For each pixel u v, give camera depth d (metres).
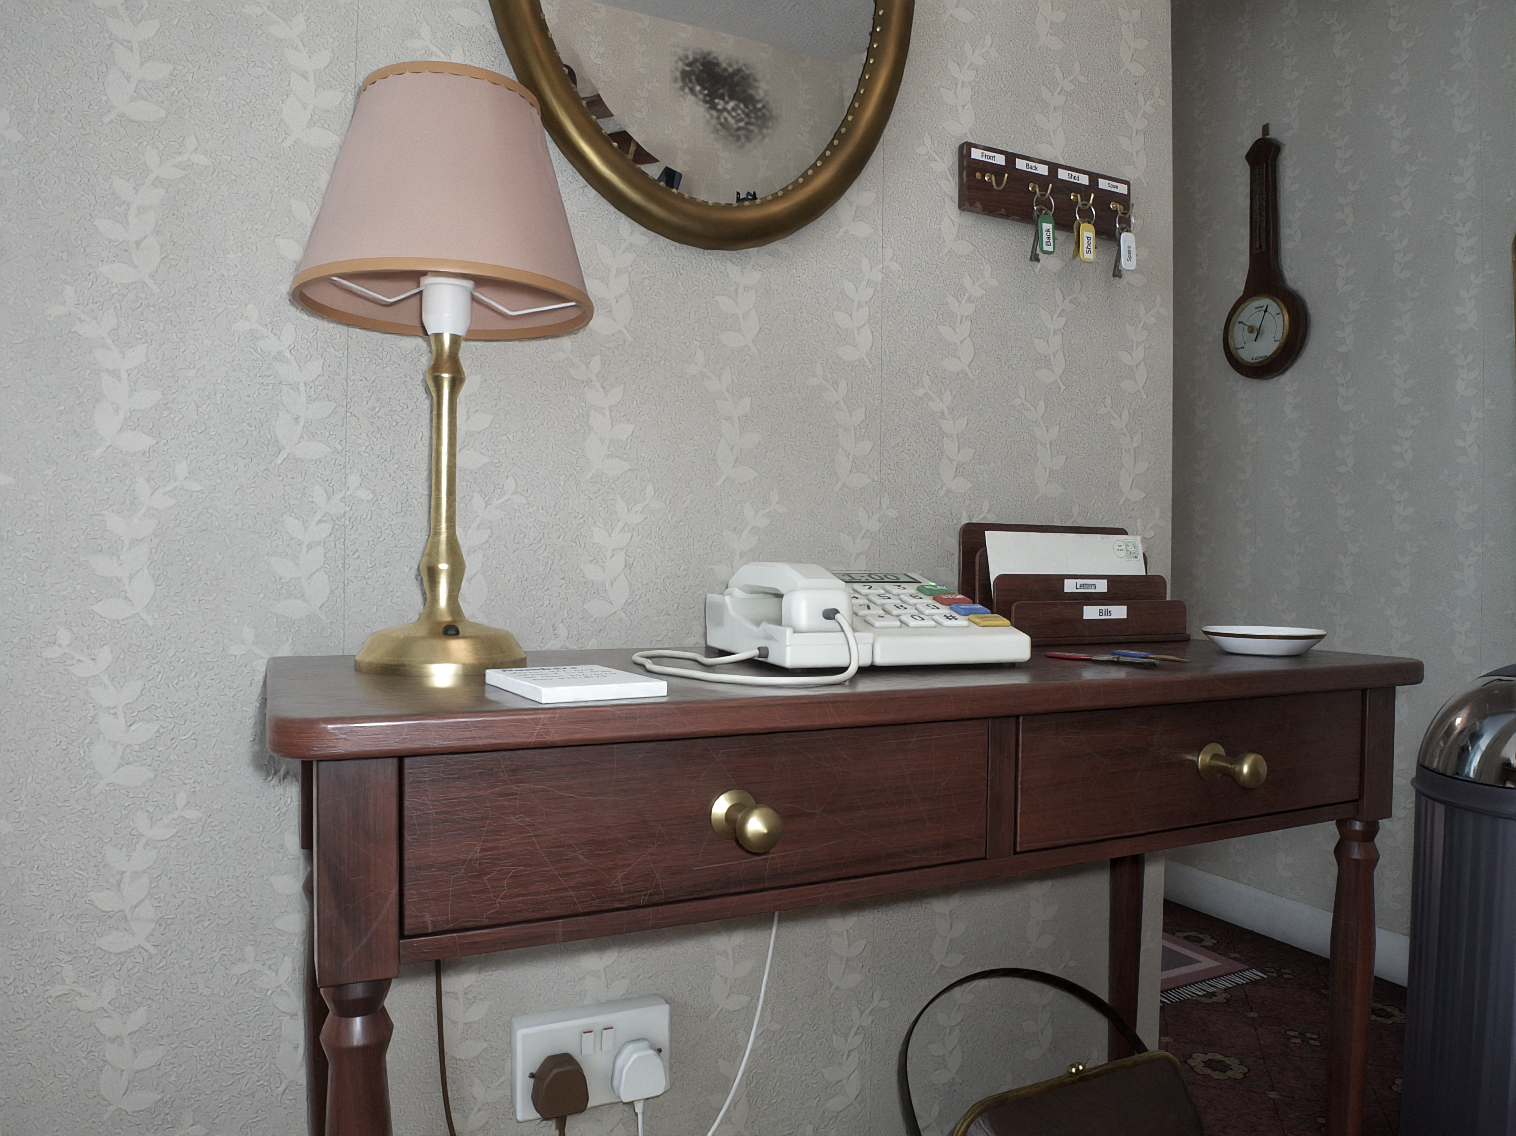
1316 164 2.285
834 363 1.072
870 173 1.089
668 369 0.993
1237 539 2.484
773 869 0.653
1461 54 1.984
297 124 0.847
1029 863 0.746
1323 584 2.273
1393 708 0.922
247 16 0.828
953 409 1.138
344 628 0.869
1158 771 0.798
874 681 0.709
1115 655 0.934
